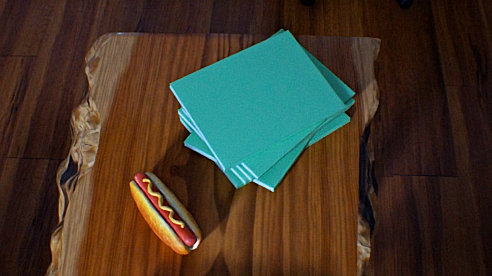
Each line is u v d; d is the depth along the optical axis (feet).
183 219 3.429
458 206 6.428
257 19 7.964
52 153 6.984
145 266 3.439
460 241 6.213
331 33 7.791
